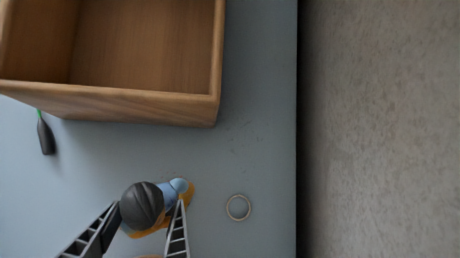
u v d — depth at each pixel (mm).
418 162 170
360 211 228
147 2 339
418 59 175
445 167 151
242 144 325
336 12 298
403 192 181
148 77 322
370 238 212
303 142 371
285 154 328
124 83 318
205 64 331
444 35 158
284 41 355
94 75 316
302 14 413
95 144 310
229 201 310
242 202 313
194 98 223
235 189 315
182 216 177
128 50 325
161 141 317
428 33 169
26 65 241
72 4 310
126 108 248
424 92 169
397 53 196
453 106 149
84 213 296
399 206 183
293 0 367
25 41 238
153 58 326
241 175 319
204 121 287
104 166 307
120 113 269
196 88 325
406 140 181
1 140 302
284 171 324
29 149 303
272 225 312
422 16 175
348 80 262
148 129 319
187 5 343
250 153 324
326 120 304
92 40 324
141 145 315
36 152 303
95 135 312
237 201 313
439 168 154
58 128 310
